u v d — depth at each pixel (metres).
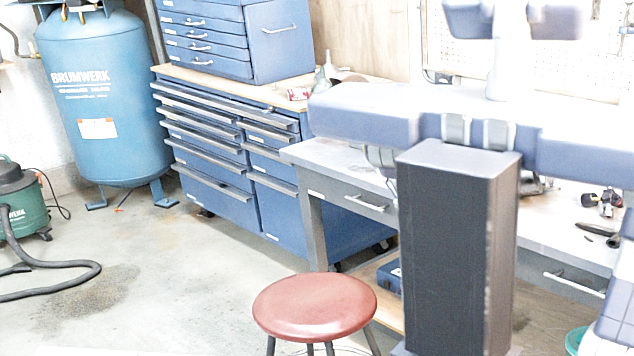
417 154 0.891
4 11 3.480
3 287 3.091
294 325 1.761
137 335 2.687
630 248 0.952
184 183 3.430
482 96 0.971
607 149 0.797
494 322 0.953
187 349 2.584
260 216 3.046
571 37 0.917
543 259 1.630
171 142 3.254
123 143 3.471
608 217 1.652
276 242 3.022
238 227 3.479
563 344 2.122
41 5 3.242
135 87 3.389
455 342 0.984
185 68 3.095
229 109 2.718
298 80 2.780
